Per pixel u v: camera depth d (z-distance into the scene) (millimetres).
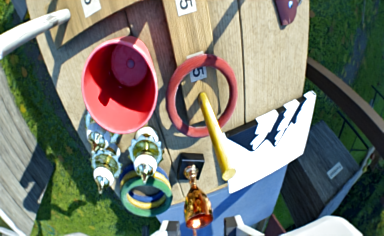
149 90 236
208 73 278
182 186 443
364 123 340
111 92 250
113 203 1675
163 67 285
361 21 1021
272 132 375
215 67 256
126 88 278
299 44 296
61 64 246
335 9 966
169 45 269
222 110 345
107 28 238
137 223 1937
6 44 78
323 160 1238
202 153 394
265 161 424
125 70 268
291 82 339
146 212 402
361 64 1304
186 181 435
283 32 280
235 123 367
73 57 246
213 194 772
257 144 384
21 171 867
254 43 286
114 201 1657
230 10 254
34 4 182
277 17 265
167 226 117
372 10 938
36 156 1098
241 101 342
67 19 191
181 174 383
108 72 253
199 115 315
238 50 289
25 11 306
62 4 184
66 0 184
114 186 410
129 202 382
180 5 222
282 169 791
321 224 63
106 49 207
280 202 2379
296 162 1414
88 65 172
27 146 1005
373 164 1042
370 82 1511
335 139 1317
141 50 174
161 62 280
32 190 942
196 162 371
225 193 781
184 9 225
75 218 1757
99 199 1620
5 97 794
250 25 269
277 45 292
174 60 282
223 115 309
